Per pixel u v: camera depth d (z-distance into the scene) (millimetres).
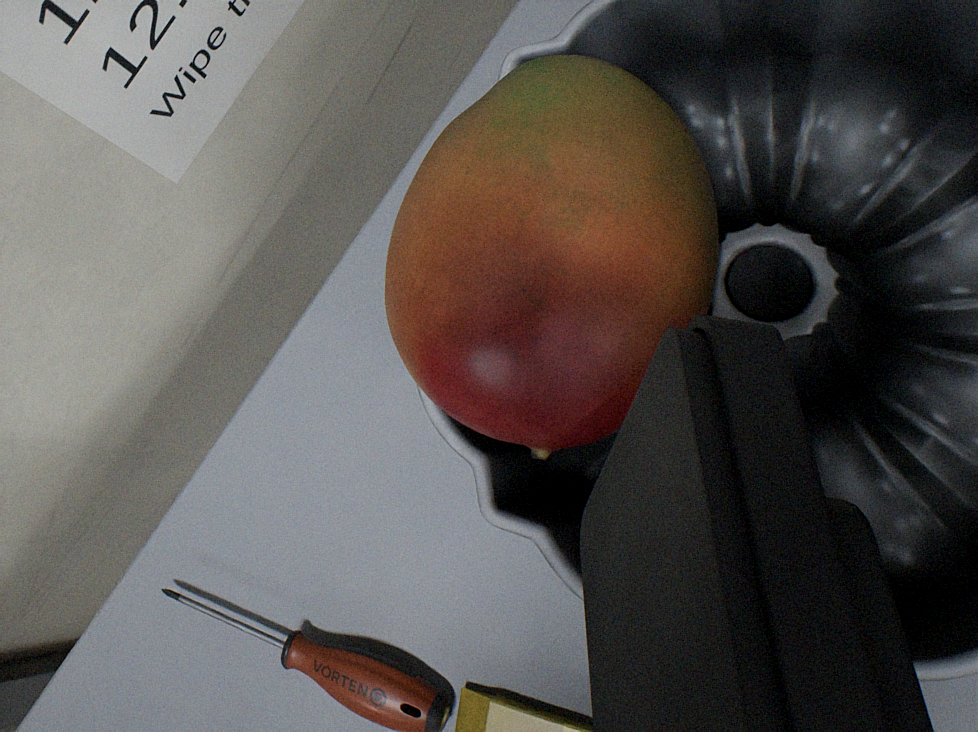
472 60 755
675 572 77
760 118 492
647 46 479
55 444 617
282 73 586
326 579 532
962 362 432
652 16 460
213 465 574
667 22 464
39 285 527
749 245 400
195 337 672
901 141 461
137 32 481
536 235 365
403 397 538
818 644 64
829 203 469
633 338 362
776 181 484
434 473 522
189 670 552
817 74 468
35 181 484
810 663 63
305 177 667
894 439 439
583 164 371
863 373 431
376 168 734
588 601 97
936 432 430
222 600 553
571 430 373
